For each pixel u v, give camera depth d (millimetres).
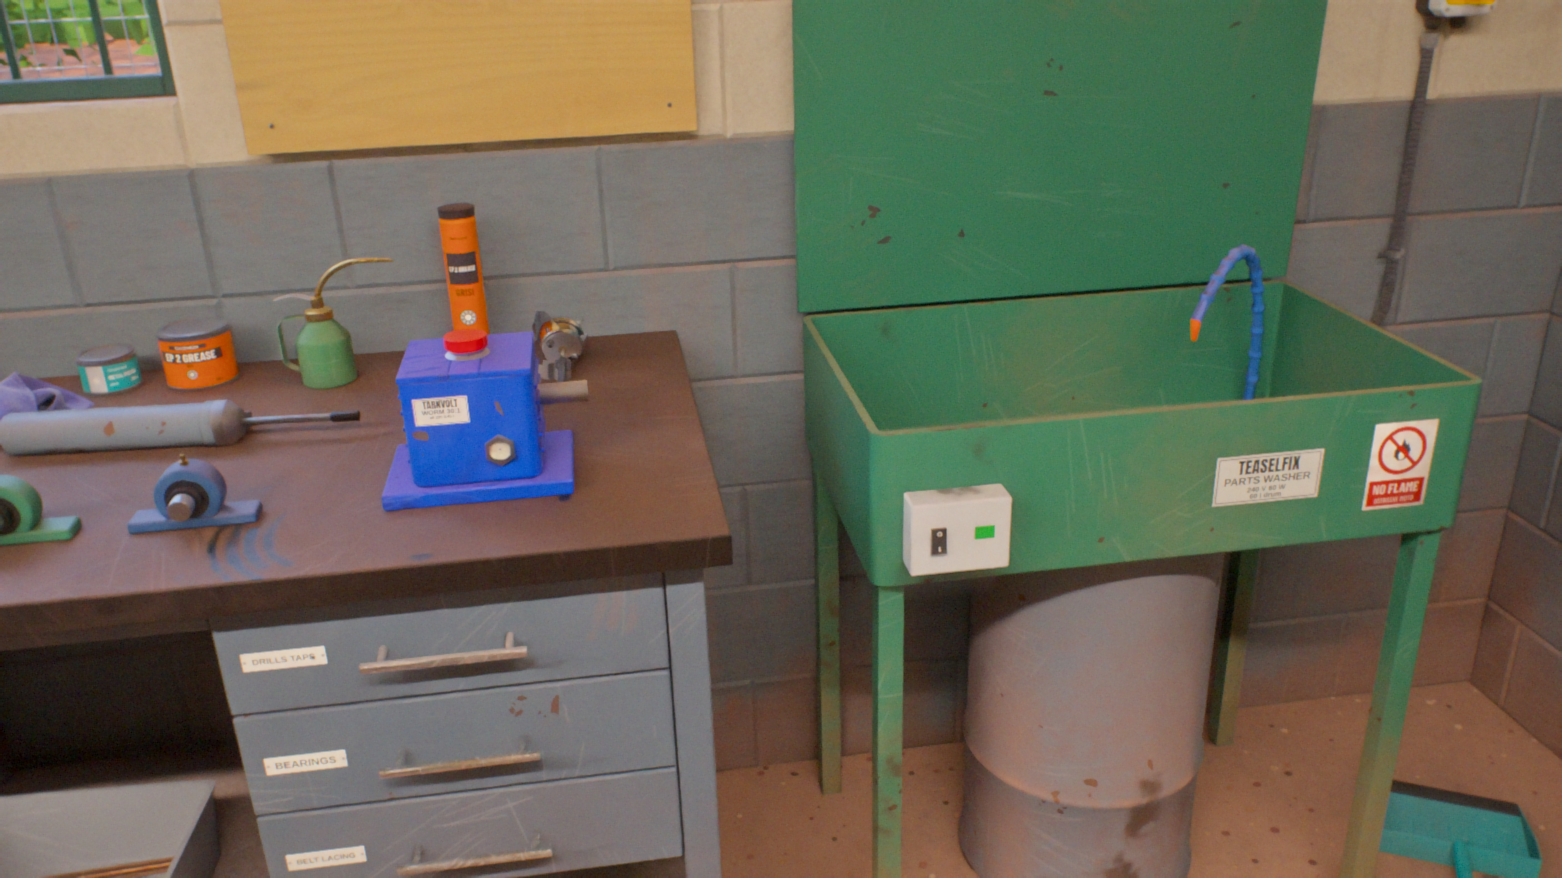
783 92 1954
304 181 1897
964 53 1913
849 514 1771
